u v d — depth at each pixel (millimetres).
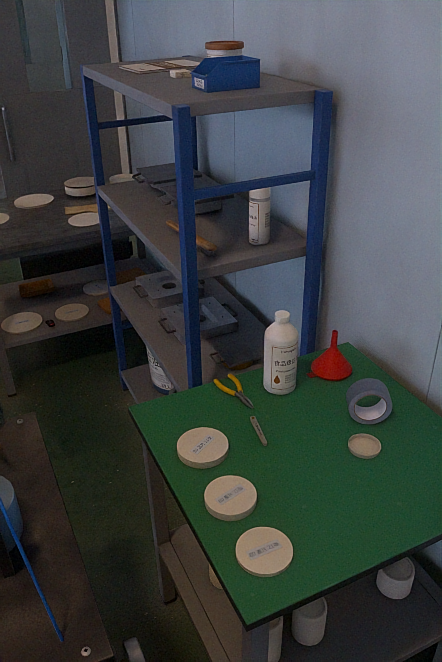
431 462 1352
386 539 1171
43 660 912
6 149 3229
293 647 1490
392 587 1579
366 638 1505
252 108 1541
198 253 1798
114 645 1810
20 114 3176
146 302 2502
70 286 3265
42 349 3274
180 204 1553
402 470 1333
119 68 2047
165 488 2373
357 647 1485
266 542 1162
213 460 1349
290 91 1575
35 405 2848
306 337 1963
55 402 2865
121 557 2092
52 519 1157
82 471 2462
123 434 2657
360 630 1525
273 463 1363
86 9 3072
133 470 2462
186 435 1424
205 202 2034
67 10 3036
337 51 1563
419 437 1426
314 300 1895
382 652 1471
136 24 2915
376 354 1735
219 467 1356
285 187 1983
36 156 3315
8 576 1043
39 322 2916
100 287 3226
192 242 1605
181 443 1400
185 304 1713
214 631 1534
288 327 1502
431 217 1398
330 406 1536
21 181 3343
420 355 1555
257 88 1625
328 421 1485
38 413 2795
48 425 2719
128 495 2344
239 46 1689
